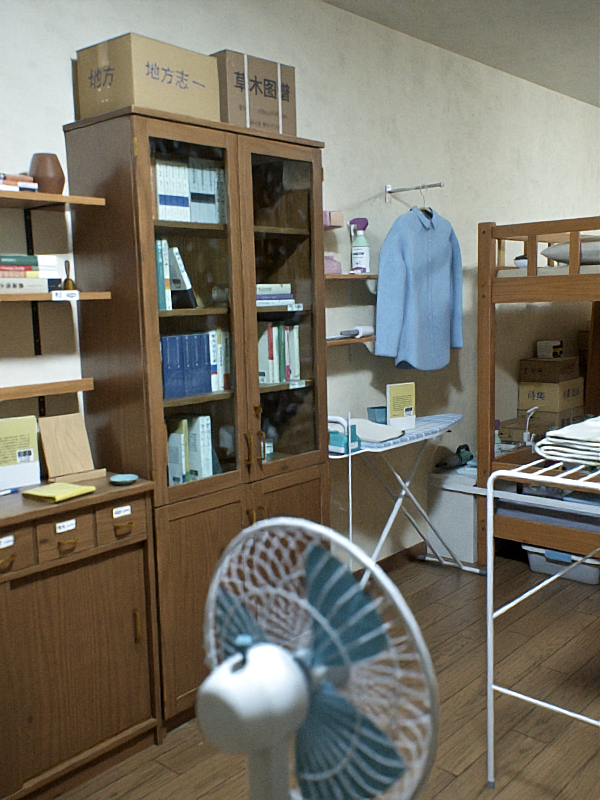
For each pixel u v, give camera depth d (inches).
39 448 101.10
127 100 94.51
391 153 152.08
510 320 192.07
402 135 154.30
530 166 194.08
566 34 156.56
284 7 128.25
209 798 89.98
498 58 170.75
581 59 173.90
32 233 98.48
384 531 143.03
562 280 145.28
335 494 146.39
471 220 175.51
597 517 148.50
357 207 145.52
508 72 181.89
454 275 154.50
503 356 190.70
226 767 95.68
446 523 167.32
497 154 181.88
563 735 100.73
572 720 104.18
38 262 92.14
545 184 200.67
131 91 93.88
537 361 192.49
